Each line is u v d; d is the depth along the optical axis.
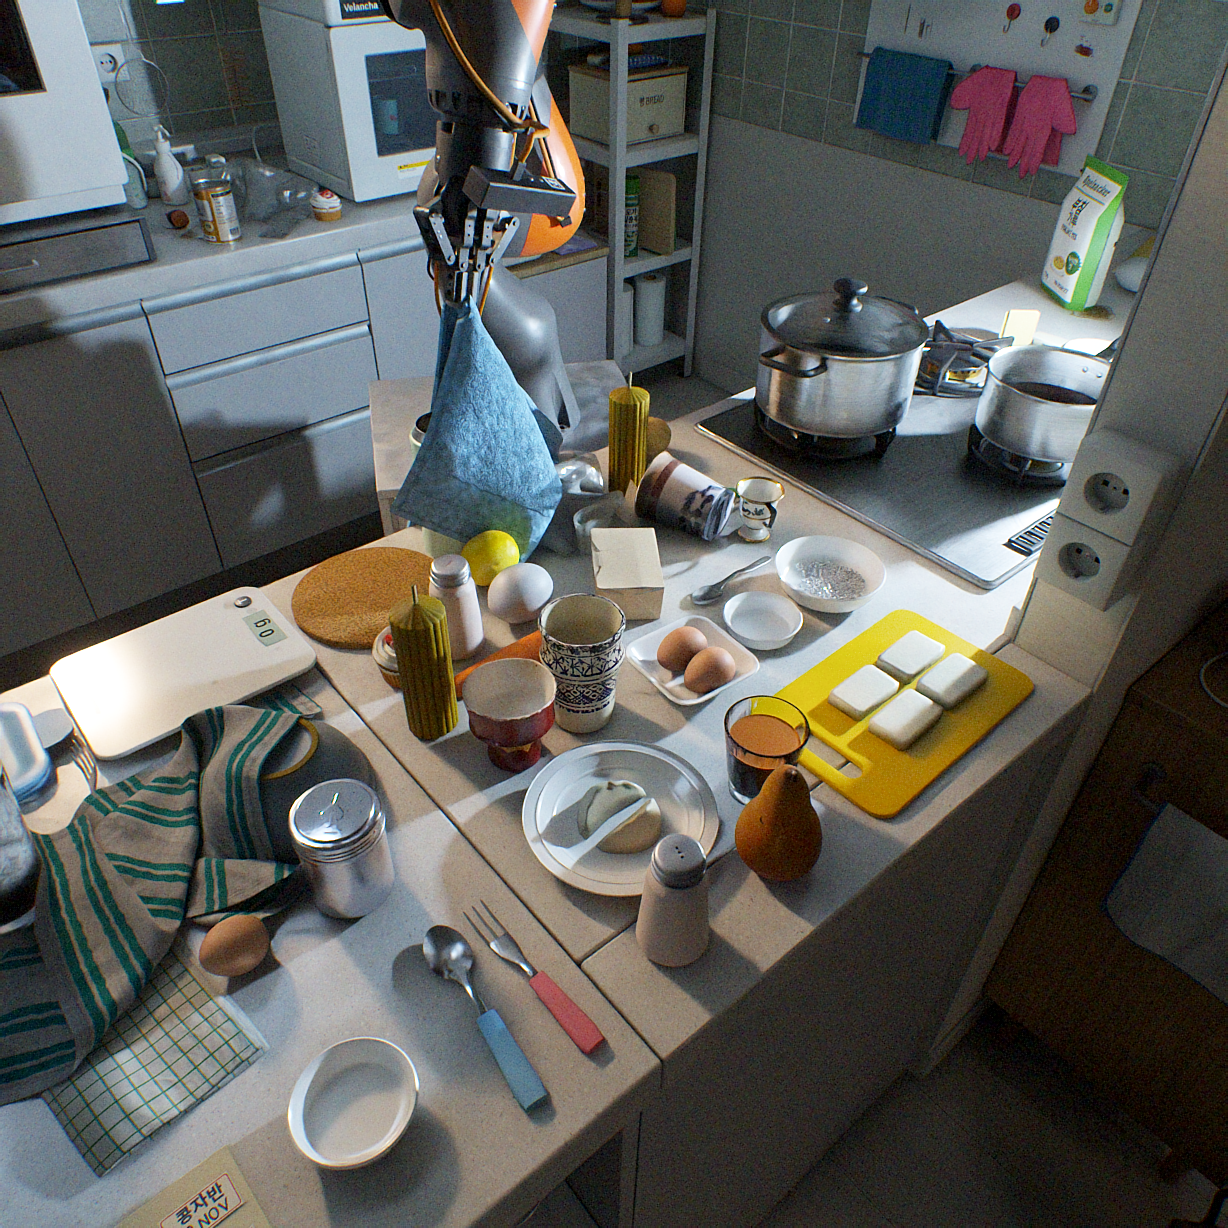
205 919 0.750
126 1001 0.688
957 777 0.886
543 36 0.908
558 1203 0.957
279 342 2.124
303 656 0.975
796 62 2.658
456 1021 0.698
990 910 1.237
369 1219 0.598
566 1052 0.682
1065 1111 1.489
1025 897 1.339
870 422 1.257
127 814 0.812
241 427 2.166
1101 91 2.095
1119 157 2.129
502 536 1.074
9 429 1.856
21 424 1.866
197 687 0.938
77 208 1.801
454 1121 0.644
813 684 0.970
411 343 2.345
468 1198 0.608
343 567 1.106
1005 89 2.184
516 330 1.454
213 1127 0.639
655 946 0.720
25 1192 0.607
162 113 2.365
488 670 0.881
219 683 0.943
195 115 2.414
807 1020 0.963
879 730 0.909
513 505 1.098
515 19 0.870
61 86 1.653
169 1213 0.596
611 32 2.611
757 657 1.011
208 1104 0.650
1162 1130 1.324
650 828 0.809
